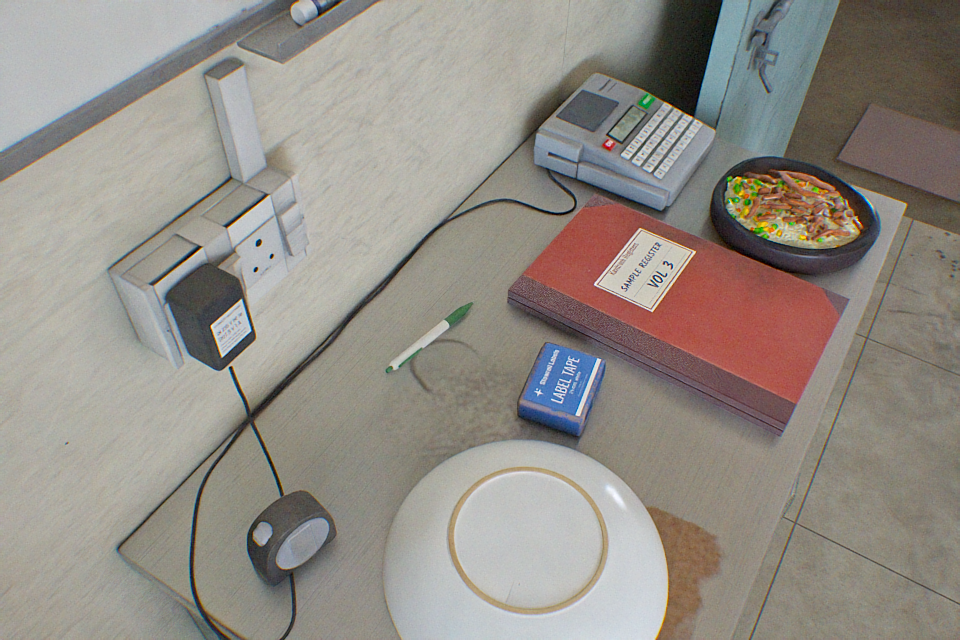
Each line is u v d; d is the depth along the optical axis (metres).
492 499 0.702
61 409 0.596
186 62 0.541
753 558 0.723
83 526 0.670
